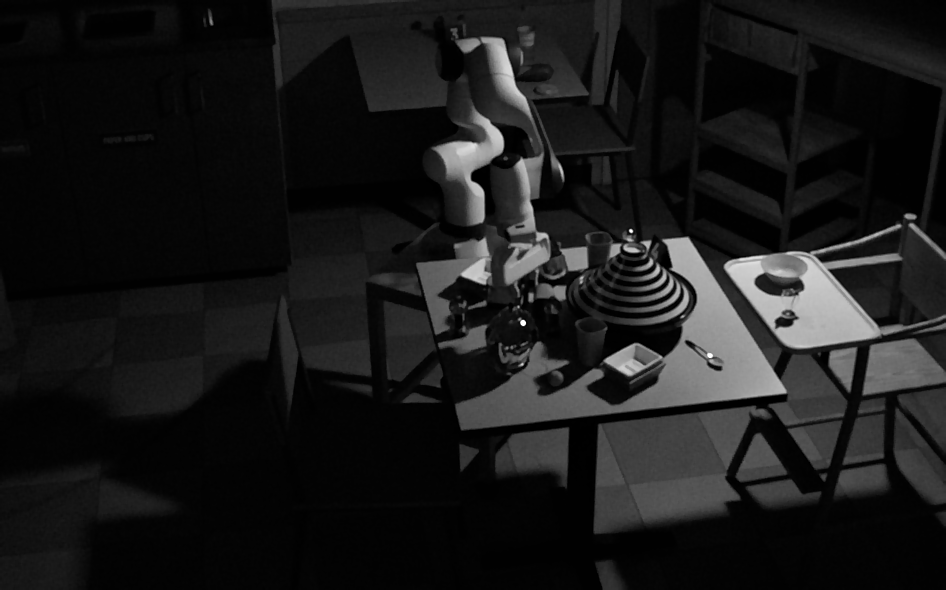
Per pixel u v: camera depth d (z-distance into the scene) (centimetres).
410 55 486.8
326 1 503.8
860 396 330.9
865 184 503.1
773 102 513.2
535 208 543.3
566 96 452.1
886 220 530.3
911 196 548.1
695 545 368.1
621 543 363.5
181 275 487.4
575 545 359.6
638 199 549.0
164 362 450.4
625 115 548.3
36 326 471.2
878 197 547.8
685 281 330.6
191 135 461.3
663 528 374.4
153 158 463.1
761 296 337.1
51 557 367.1
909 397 426.2
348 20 508.0
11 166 455.8
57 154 456.5
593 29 526.1
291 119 524.1
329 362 449.1
